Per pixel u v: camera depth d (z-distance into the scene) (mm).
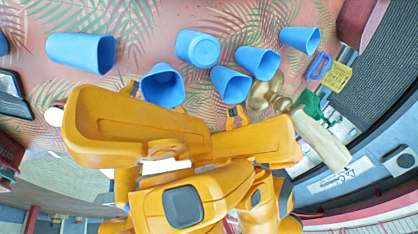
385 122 987
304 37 158
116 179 396
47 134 142
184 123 152
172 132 127
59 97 123
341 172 2170
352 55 1508
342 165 133
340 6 154
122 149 61
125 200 338
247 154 181
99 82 156
